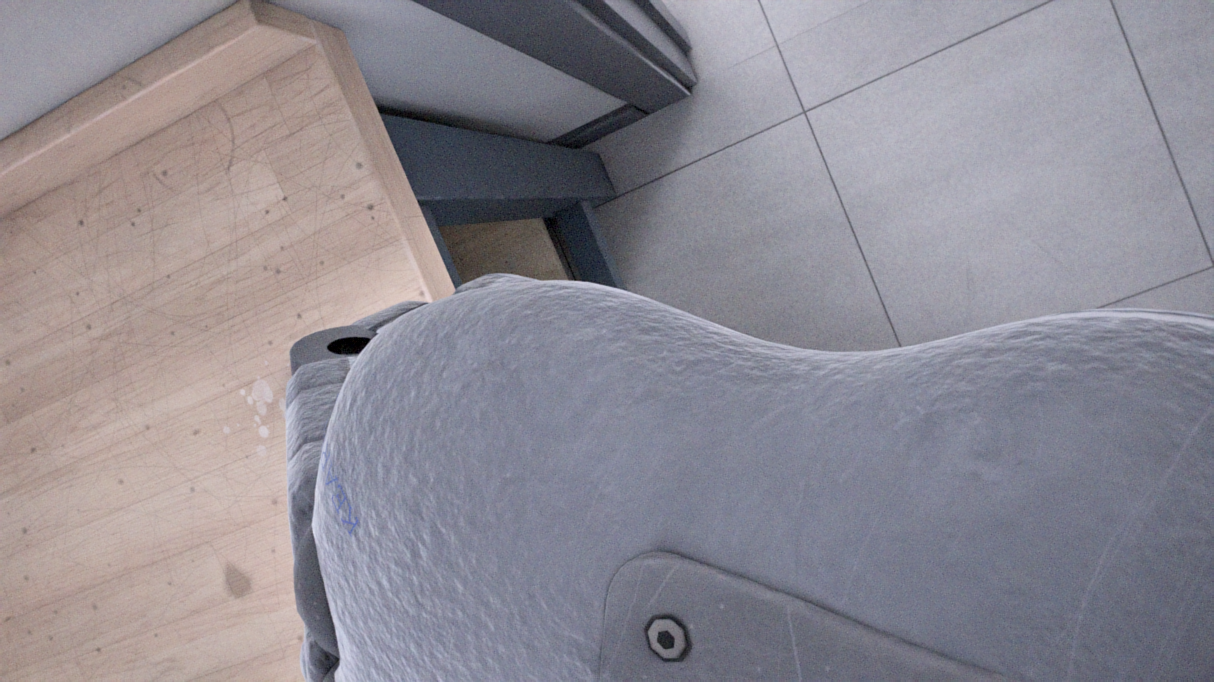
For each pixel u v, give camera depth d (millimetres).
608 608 64
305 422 108
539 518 67
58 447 643
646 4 1014
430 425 73
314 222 573
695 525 62
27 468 651
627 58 954
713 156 1355
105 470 636
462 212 876
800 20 1301
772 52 1315
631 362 68
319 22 568
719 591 60
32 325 633
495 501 69
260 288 588
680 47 1296
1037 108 1249
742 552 60
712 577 60
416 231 582
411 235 573
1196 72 1200
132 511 636
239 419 606
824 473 59
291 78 562
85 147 563
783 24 1307
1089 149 1241
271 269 585
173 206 594
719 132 1348
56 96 522
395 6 599
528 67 878
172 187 592
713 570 60
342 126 560
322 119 562
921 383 60
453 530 71
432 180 748
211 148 582
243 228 585
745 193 1353
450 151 811
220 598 630
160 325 609
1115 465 52
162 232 599
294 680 626
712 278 1382
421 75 764
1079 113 1238
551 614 68
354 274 572
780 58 1314
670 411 65
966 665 53
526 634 70
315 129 564
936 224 1299
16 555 665
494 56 797
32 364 637
